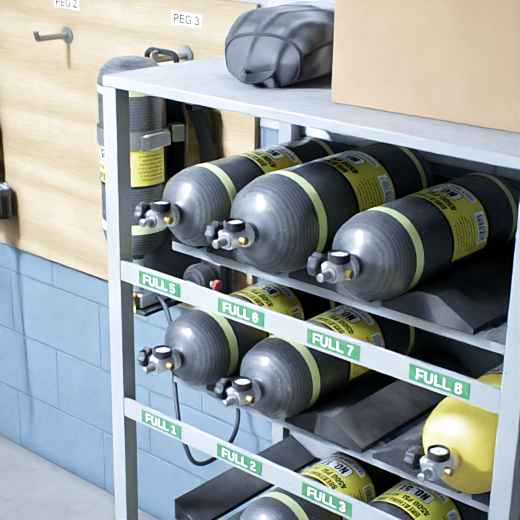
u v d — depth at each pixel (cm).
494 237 209.5
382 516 193.2
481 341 188.2
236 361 227.8
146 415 228.9
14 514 329.0
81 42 295.9
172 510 322.7
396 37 181.1
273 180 200.9
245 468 213.1
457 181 211.2
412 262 189.2
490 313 191.0
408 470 202.4
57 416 349.1
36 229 329.3
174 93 200.7
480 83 174.1
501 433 172.4
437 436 189.4
